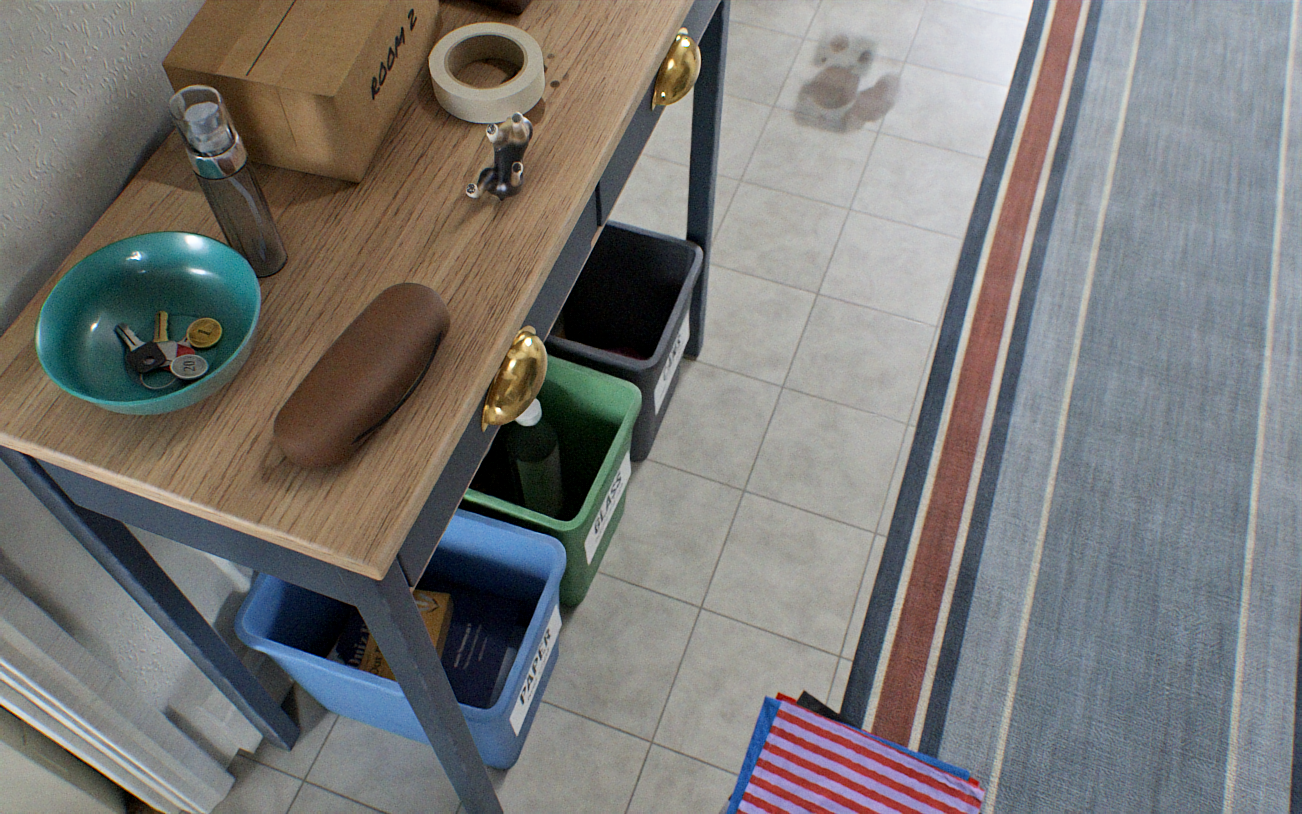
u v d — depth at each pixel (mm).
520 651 1233
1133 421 1729
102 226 886
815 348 1810
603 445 1550
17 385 806
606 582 1591
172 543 1176
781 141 2058
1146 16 2232
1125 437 1714
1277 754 1458
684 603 1574
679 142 2058
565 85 972
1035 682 1510
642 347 1760
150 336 822
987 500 1657
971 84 2136
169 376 803
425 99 963
